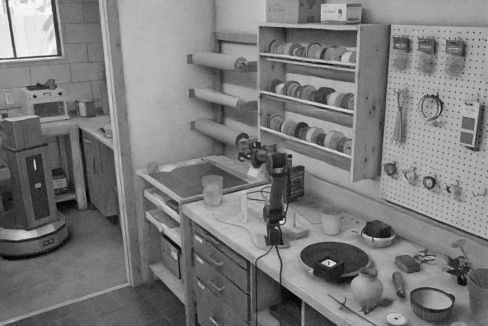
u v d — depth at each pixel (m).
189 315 3.117
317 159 2.839
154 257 3.728
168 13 3.317
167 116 3.499
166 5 3.296
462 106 1.923
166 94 3.453
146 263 3.620
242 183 3.122
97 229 4.662
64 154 5.393
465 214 2.048
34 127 3.954
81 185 5.050
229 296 2.625
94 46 5.355
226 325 2.720
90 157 4.781
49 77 5.189
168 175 3.293
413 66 2.132
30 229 4.062
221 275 2.660
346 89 2.519
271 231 2.274
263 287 2.489
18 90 5.061
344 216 2.617
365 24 2.267
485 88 1.877
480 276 1.798
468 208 2.031
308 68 2.735
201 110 3.632
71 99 5.364
